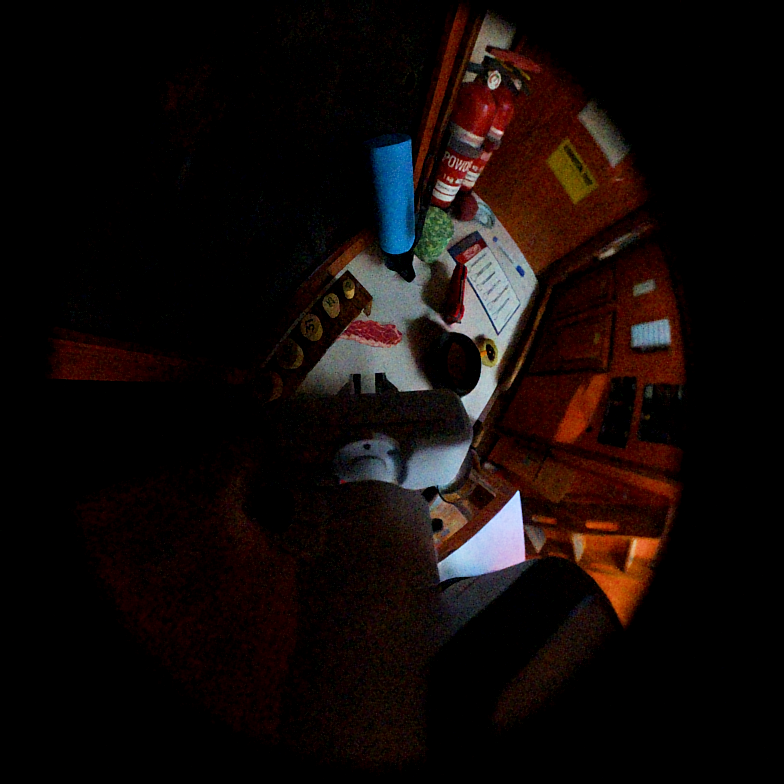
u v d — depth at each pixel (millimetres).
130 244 101
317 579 55
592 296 732
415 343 349
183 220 194
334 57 52
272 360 265
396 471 143
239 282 298
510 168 238
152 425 378
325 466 126
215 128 124
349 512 75
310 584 54
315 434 148
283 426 151
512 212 320
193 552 78
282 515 79
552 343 1055
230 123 137
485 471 515
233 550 114
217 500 136
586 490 411
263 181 287
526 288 372
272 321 289
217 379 223
